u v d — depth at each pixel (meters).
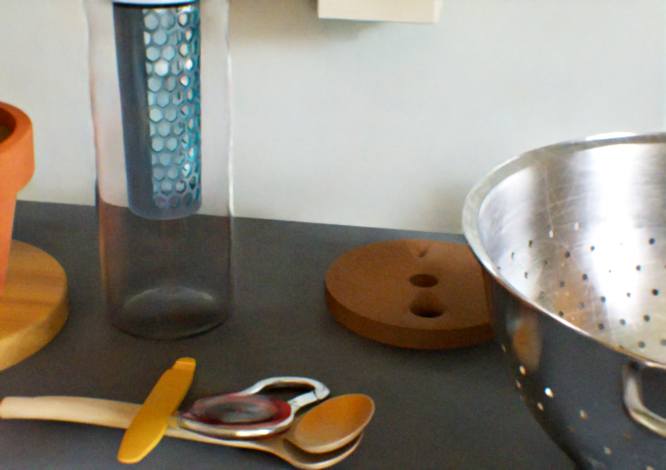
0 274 0.595
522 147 0.721
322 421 0.508
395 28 0.703
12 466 0.493
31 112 0.765
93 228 0.726
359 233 0.725
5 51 0.749
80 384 0.555
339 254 0.696
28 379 0.558
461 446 0.512
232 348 0.589
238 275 0.667
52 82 0.753
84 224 0.731
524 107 0.711
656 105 0.697
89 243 0.705
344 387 0.556
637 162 0.532
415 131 0.728
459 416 0.535
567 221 0.524
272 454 0.504
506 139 0.721
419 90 0.716
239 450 0.507
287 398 0.546
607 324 0.528
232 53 0.726
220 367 0.572
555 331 0.376
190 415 0.494
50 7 0.732
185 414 0.491
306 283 0.659
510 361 0.419
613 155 0.528
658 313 0.536
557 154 0.515
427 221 0.753
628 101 0.699
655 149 0.533
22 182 0.568
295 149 0.746
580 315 0.524
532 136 0.717
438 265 0.655
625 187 0.534
